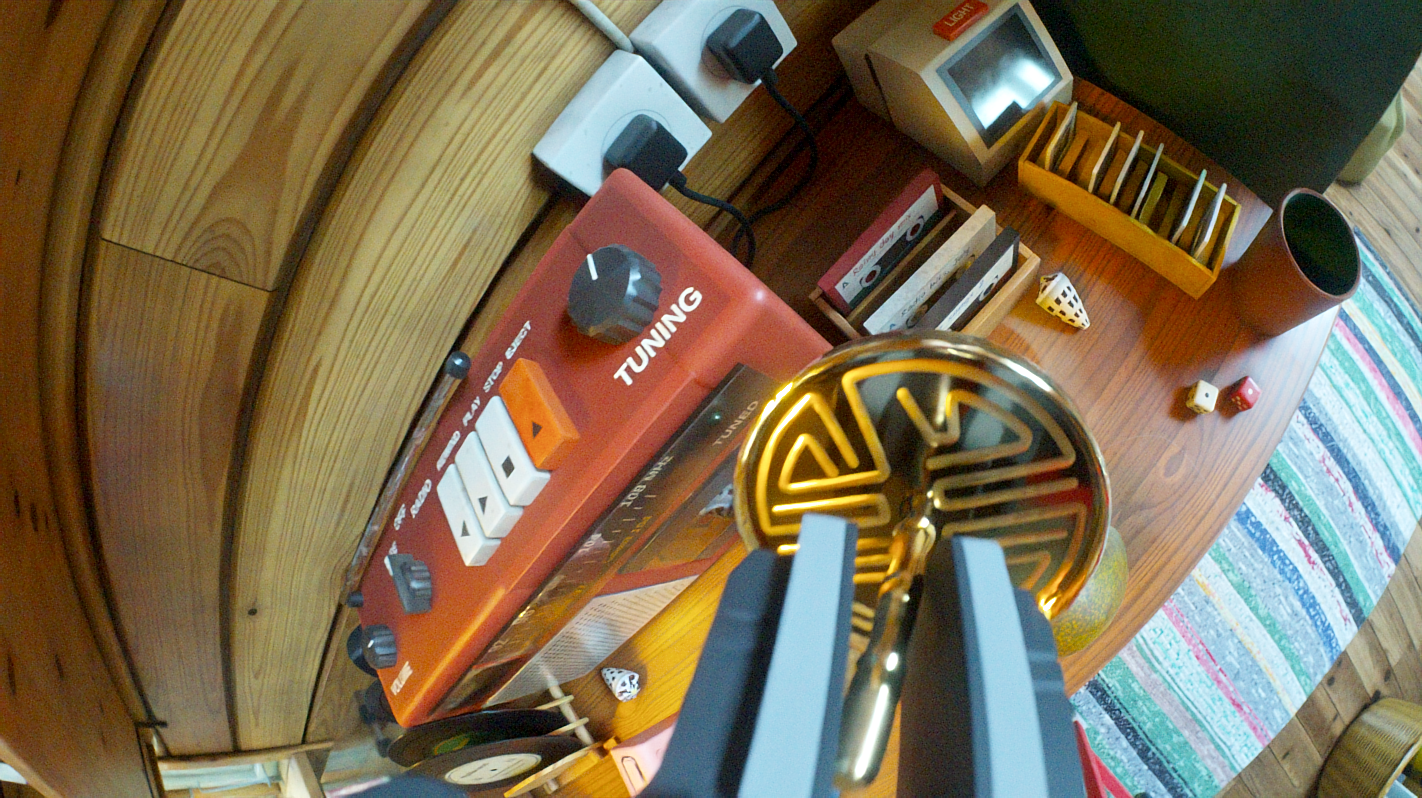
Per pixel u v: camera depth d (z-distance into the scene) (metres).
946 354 0.061
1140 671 0.672
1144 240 0.227
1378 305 0.435
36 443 0.076
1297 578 0.513
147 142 0.094
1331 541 0.475
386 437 0.326
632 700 0.372
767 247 0.384
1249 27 0.142
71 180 0.063
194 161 0.123
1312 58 0.107
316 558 0.338
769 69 0.267
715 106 0.287
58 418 0.098
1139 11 0.223
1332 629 0.422
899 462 0.070
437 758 0.262
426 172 0.228
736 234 0.385
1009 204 0.297
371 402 0.298
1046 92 0.258
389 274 0.252
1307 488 0.537
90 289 0.100
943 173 0.324
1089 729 0.693
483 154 0.245
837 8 0.312
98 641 0.149
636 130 0.250
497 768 0.322
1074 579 0.063
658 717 0.358
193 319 0.166
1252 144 0.220
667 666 0.363
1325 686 0.392
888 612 0.053
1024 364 0.056
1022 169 0.270
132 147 0.088
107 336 0.119
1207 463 0.210
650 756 0.260
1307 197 0.129
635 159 0.255
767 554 0.057
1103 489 0.054
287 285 0.217
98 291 0.104
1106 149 0.220
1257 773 0.431
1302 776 0.341
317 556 0.338
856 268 0.281
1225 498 0.200
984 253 0.239
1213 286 0.218
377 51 0.162
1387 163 0.364
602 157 0.266
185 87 0.097
